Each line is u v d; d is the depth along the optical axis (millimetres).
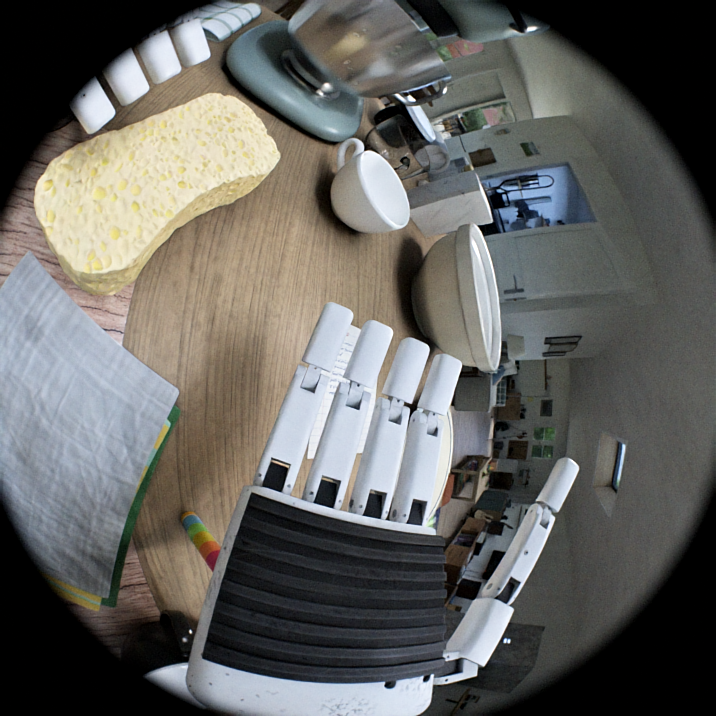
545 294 1440
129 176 75
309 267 246
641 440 1329
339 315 109
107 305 105
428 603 55
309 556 59
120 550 85
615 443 2528
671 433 807
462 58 1980
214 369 169
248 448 186
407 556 67
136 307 122
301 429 94
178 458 140
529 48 902
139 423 119
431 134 389
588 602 1048
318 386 104
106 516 85
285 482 83
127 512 98
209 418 163
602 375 2897
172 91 98
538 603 1743
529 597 1944
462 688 752
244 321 190
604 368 2793
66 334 80
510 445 7009
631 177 856
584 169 1416
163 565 108
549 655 745
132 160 73
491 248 2002
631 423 1641
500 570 76
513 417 6854
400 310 390
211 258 165
